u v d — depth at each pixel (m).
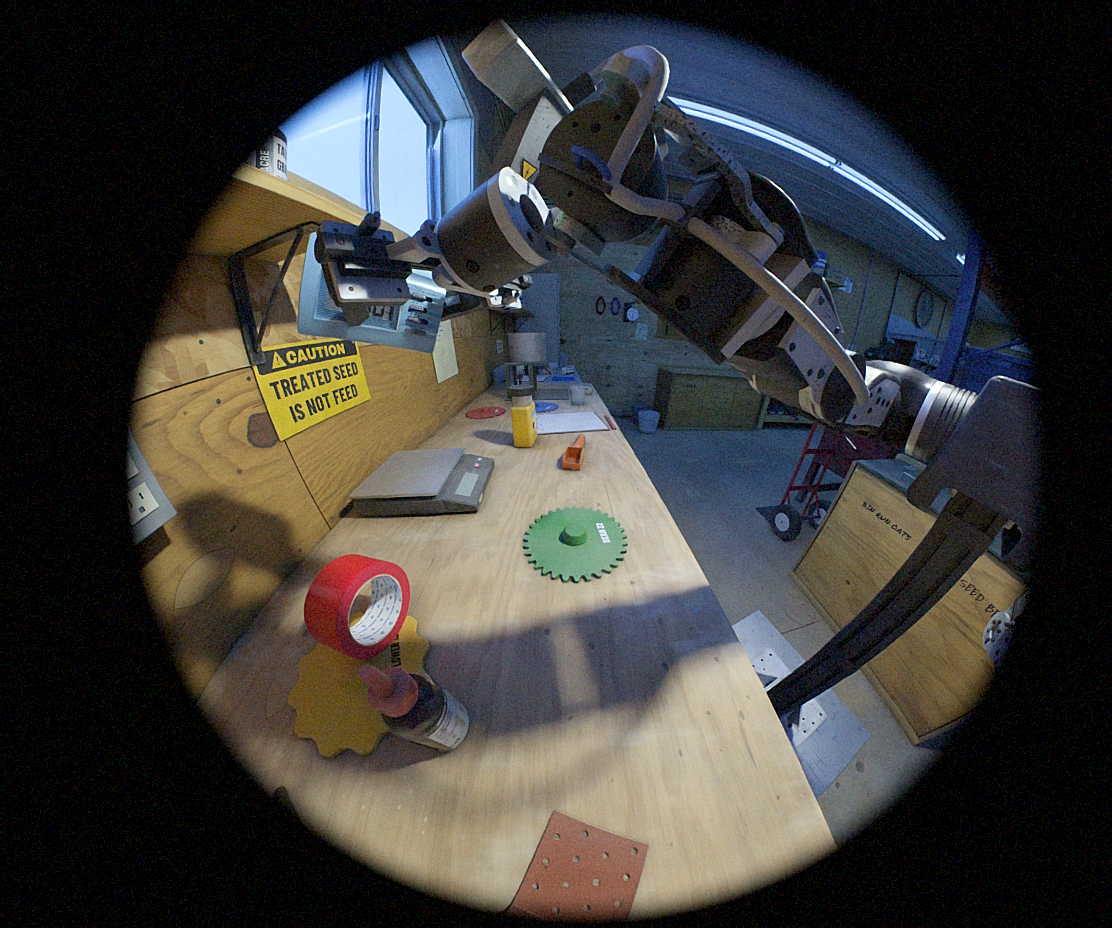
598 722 0.197
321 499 0.389
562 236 0.115
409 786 0.131
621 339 3.411
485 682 0.224
